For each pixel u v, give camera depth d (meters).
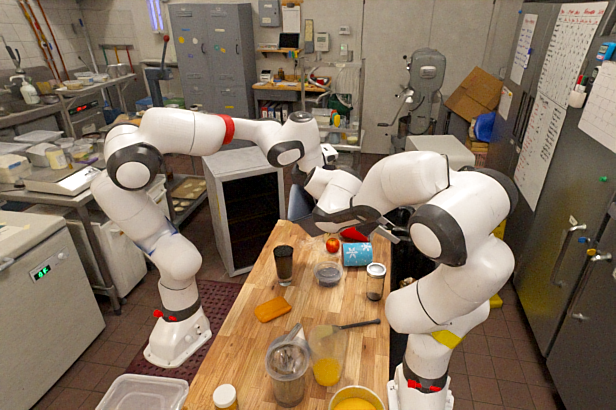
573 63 2.012
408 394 0.974
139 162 0.832
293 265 1.578
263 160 2.689
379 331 1.269
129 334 2.393
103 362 2.210
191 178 3.856
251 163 2.640
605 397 1.511
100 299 2.671
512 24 4.115
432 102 3.406
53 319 1.988
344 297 1.410
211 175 2.541
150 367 2.173
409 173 0.688
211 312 2.549
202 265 3.000
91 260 2.409
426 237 0.622
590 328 1.604
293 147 1.045
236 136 1.087
